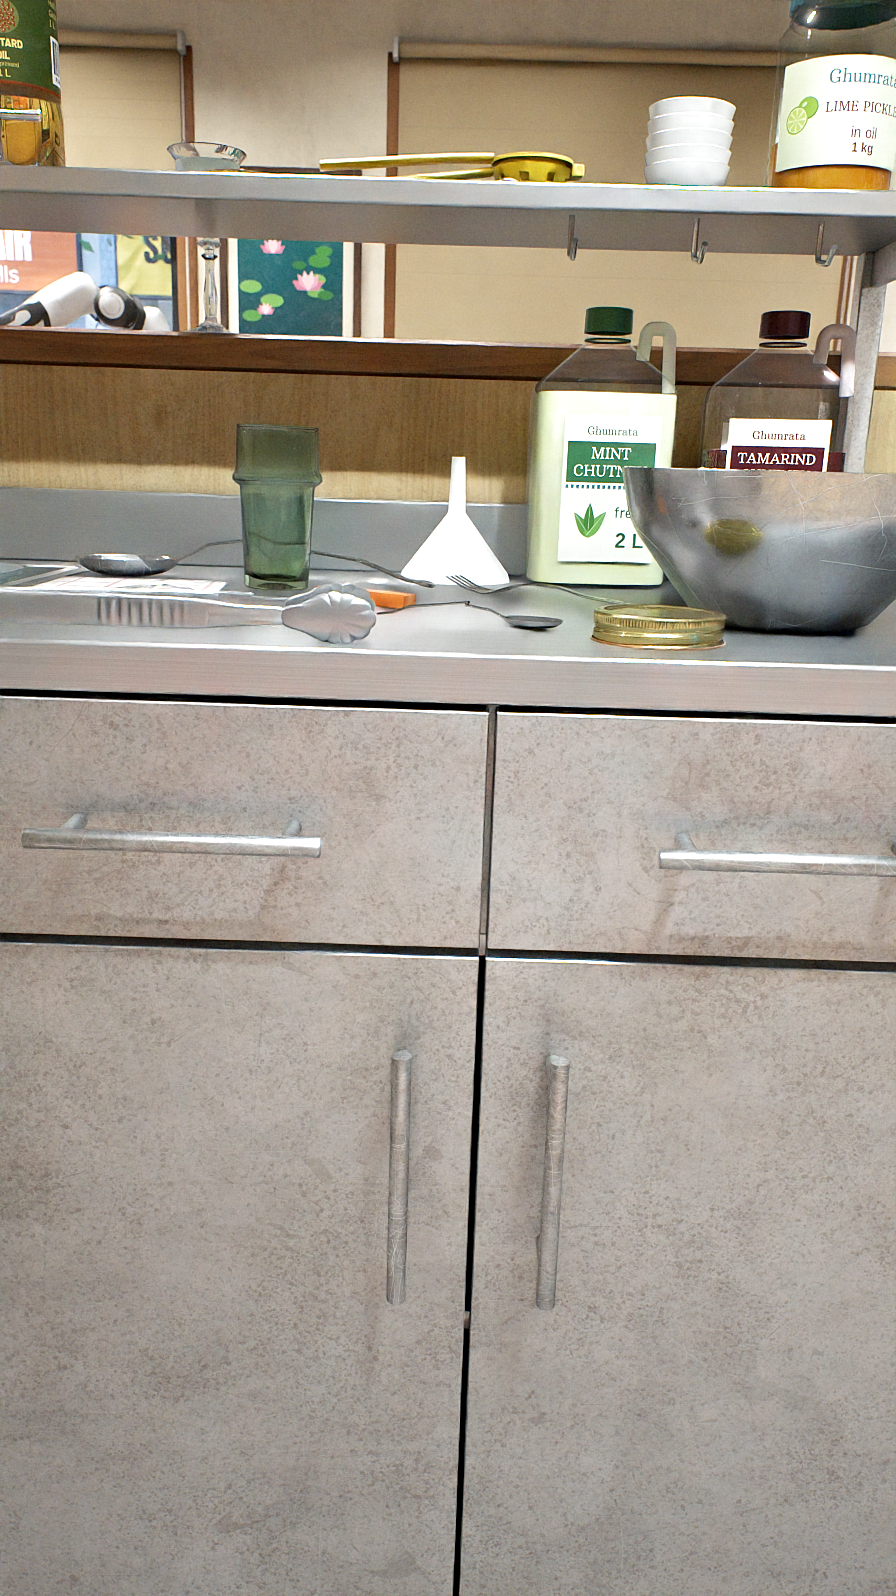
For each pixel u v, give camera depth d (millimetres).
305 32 4122
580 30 4108
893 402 1178
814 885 731
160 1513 860
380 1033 761
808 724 706
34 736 715
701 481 770
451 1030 760
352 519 1201
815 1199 787
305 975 752
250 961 750
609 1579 869
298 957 749
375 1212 795
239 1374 829
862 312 1120
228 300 4331
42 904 742
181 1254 805
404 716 708
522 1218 794
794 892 733
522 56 4086
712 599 829
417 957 748
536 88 4144
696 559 808
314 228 1072
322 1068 768
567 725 708
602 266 4283
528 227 1038
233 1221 798
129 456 1202
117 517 1204
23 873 737
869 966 753
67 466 1206
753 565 784
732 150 4183
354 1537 863
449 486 1205
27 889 740
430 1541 863
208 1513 859
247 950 749
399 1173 737
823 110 982
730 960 755
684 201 962
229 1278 809
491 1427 837
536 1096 771
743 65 4118
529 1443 840
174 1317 818
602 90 4143
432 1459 845
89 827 729
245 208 998
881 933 739
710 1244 797
